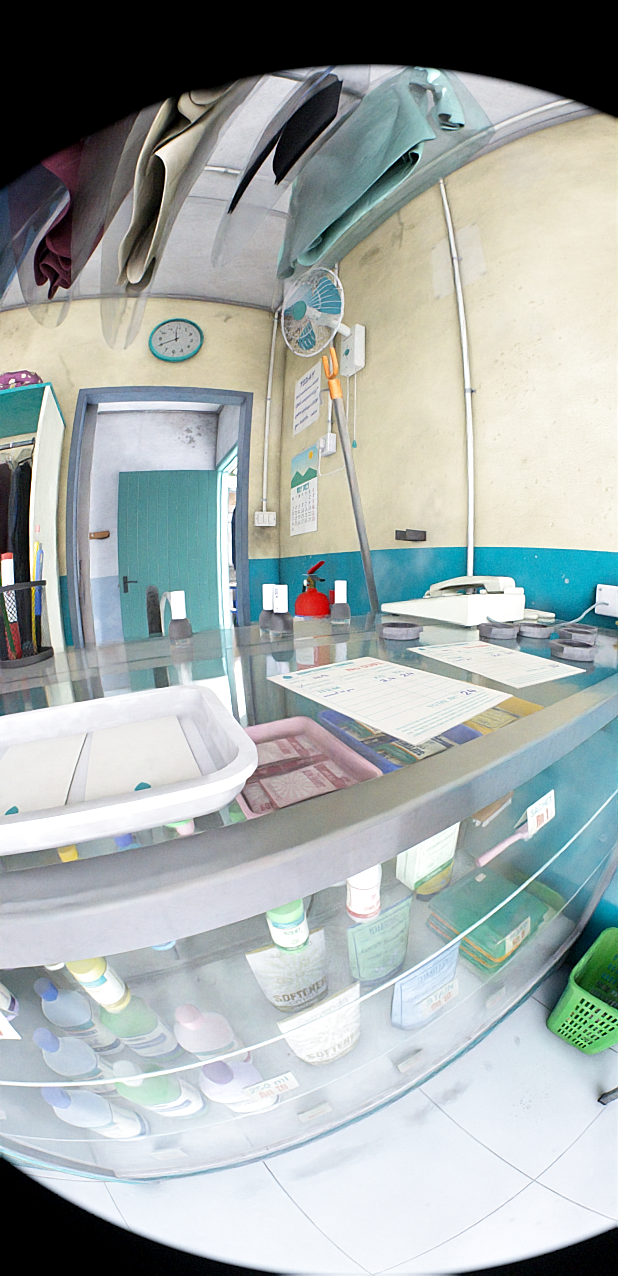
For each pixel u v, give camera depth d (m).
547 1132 0.281
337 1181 0.218
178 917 0.092
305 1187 0.194
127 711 0.182
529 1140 0.273
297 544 1.786
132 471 2.599
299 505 1.705
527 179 0.302
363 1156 0.289
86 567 1.525
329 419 1.356
